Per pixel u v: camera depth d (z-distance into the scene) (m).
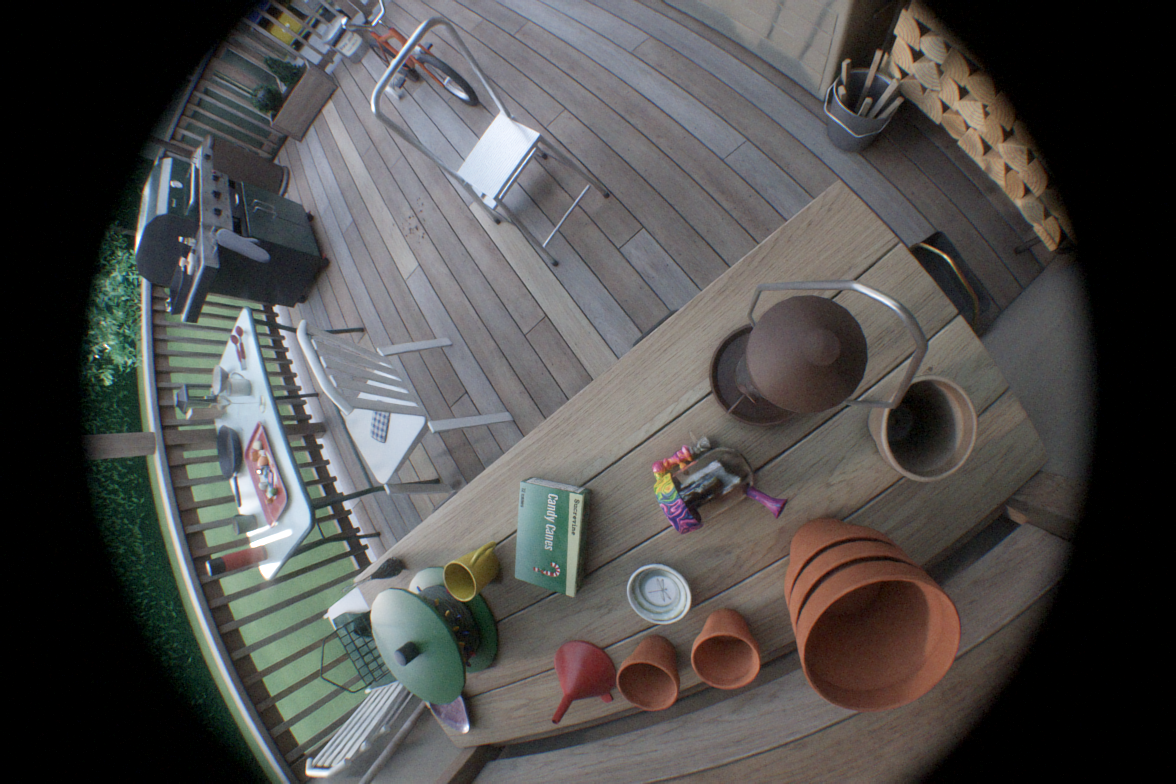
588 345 1.504
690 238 1.351
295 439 2.018
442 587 0.634
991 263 0.937
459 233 1.769
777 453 0.447
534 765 0.540
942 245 0.949
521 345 1.623
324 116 2.420
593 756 0.492
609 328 1.471
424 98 1.923
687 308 0.490
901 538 0.384
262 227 1.748
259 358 1.291
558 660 0.537
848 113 0.935
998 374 0.339
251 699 0.993
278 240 1.818
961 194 0.966
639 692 0.447
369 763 0.922
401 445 1.340
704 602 0.478
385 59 1.827
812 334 0.188
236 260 1.678
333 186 2.249
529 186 1.619
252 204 1.758
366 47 2.207
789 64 1.101
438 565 0.656
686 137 1.350
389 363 1.361
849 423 0.414
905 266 0.385
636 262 1.430
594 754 0.496
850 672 0.260
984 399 0.347
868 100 0.837
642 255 1.421
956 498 0.358
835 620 0.326
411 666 0.550
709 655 0.433
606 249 1.477
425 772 0.734
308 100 2.284
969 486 0.352
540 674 0.576
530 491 0.539
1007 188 0.762
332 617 1.298
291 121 2.329
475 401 1.716
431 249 1.840
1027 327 0.723
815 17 0.824
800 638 0.253
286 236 1.900
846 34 0.801
